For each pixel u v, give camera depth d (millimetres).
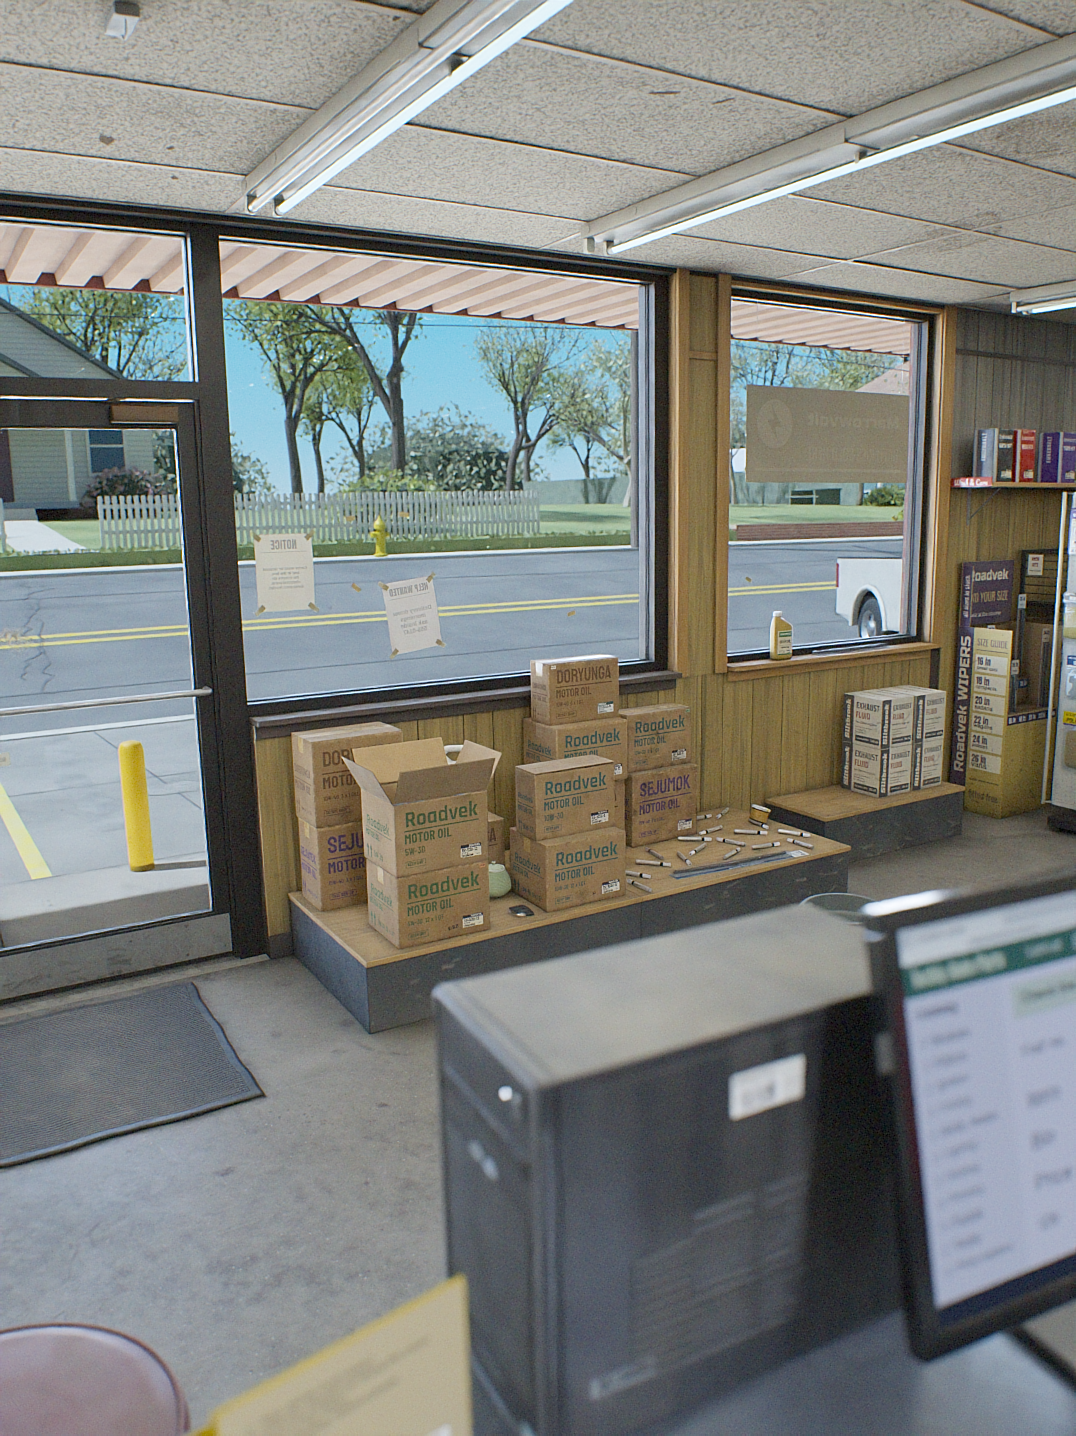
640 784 4520
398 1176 2729
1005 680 5596
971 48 2324
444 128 2836
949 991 739
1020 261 4435
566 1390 710
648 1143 705
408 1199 2635
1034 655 5913
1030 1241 753
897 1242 727
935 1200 723
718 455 4801
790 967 820
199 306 3642
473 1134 762
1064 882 783
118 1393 1045
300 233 3778
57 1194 2654
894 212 3697
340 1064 3298
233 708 3927
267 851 4023
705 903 4153
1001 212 3686
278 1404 594
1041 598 6198
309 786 3812
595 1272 703
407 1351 653
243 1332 2193
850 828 5043
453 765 3451
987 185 3368
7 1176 2727
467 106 2677
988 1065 748
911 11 2147
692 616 4887
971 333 5552
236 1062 3292
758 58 2384
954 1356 816
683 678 4914
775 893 4342
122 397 3565
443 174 3222
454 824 3559
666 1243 728
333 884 3879
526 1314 706
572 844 3843
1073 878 787
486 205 3571
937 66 2426
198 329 3653
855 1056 781
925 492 5631
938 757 5430
